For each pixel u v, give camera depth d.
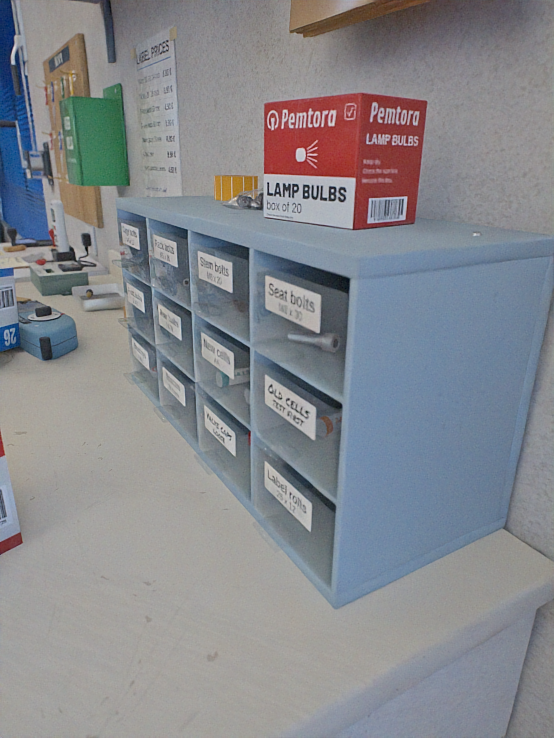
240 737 0.277
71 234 1.839
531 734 0.469
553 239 0.347
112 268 1.335
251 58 0.662
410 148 0.380
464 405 0.356
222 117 0.754
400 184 0.384
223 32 0.710
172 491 0.481
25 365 0.765
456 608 0.359
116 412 0.628
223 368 0.436
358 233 0.354
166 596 0.366
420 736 0.390
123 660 0.319
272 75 0.630
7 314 0.745
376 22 0.476
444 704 0.393
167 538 0.421
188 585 0.375
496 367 0.361
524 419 0.400
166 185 0.981
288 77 0.603
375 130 0.353
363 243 0.312
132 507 0.458
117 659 0.319
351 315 0.284
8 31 2.443
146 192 1.083
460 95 0.415
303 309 0.317
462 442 0.368
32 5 1.716
